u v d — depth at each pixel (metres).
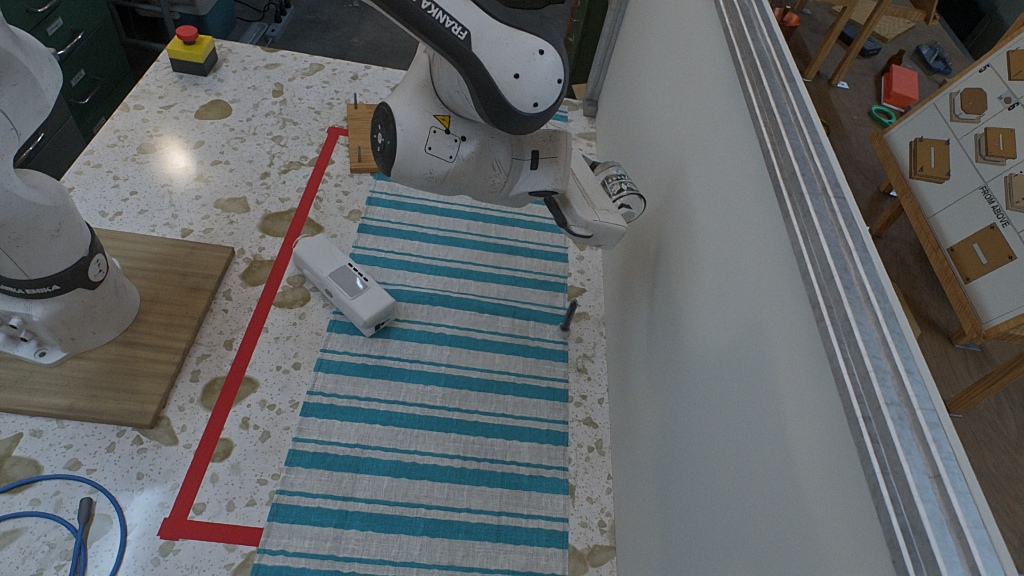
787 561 0.417
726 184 0.608
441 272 1.037
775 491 0.443
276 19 2.869
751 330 0.514
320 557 0.733
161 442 0.790
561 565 0.771
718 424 0.550
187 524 0.734
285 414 0.839
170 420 0.809
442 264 1.049
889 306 0.349
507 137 0.639
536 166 0.633
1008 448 0.965
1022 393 1.042
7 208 0.639
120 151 1.097
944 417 0.306
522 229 1.132
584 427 0.898
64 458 0.759
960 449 0.295
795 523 0.414
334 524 0.759
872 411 0.311
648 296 0.809
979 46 3.574
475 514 0.794
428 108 0.592
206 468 0.778
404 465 0.820
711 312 0.600
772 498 0.446
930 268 1.209
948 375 1.041
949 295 0.860
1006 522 0.883
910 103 1.560
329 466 0.803
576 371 0.957
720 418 0.548
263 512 0.756
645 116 0.954
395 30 3.069
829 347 0.355
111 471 0.758
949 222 0.915
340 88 1.313
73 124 1.533
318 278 0.940
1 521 0.706
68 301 0.779
